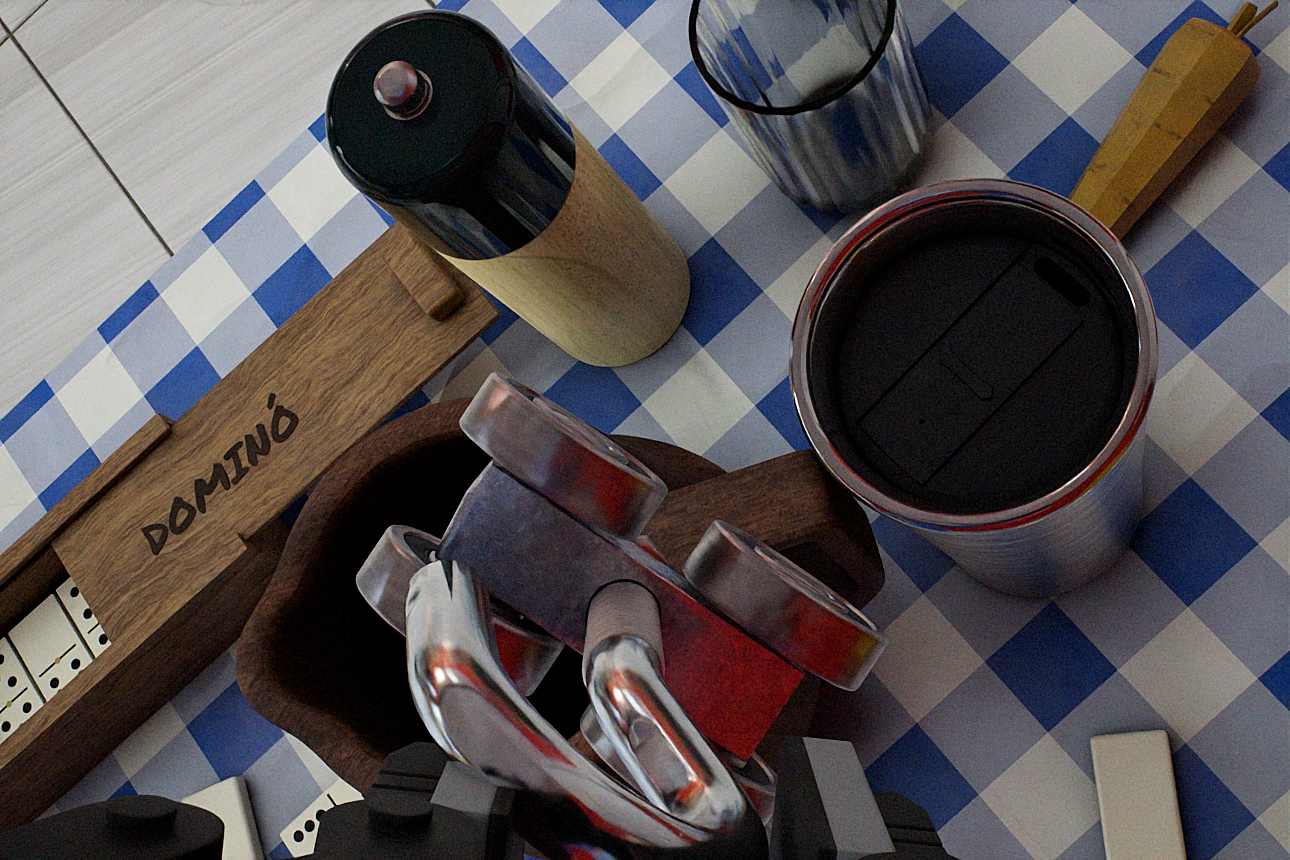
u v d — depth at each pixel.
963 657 0.553
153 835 0.120
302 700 0.425
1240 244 0.559
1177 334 0.558
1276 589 0.529
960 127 0.599
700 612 0.229
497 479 0.227
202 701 0.632
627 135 0.638
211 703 0.631
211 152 1.610
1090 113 0.586
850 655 0.226
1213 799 0.520
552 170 0.486
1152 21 0.588
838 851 0.137
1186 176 0.570
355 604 0.460
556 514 0.227
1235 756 0.521
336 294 0.605
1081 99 0.588
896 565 0.567
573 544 0.228
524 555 0.227
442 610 0.160
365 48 0.467
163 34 1.663
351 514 0.440
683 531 0.411
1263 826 0.514
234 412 0.605
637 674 0.184
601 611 0.211
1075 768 0.534
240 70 1.624
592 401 0.615
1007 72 0.599
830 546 0.423
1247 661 0.527
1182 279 0.562
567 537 0.228
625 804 0.145
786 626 0.222
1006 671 0.548
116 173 1.637
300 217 0.673
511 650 0.224
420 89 0.452
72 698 0.591
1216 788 0.520
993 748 0.543
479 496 0.227
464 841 0.126
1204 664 0.530
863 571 0.462
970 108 0.600
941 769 0.546
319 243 0.667
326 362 0.599
